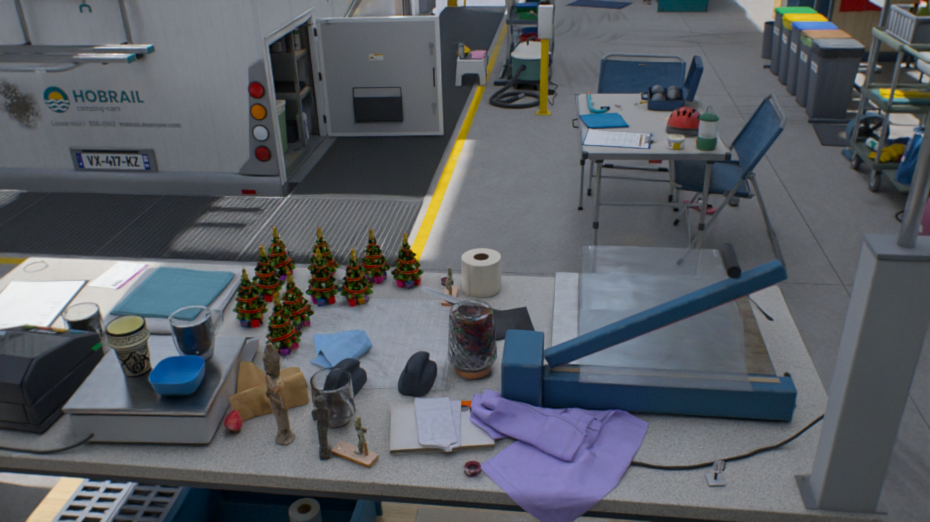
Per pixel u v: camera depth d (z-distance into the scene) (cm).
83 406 160.5
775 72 745.1
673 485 150.1
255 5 478.6
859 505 142.0
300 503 233.7
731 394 163.0
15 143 543.8
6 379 162.7
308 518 228.4
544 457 157.5
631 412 169.6
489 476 153.3
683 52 838.0
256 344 191.4
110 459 160.8
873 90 498.4
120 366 168.6
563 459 155.7
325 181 538.7
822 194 495.7
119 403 161.1
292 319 199.7
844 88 610.7
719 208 398.7
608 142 381.3
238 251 447.4
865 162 498.2
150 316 204.9
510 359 164.8
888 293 122.6
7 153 548.2
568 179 529.1
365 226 472.6
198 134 523.1
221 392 168.6
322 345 195.1
